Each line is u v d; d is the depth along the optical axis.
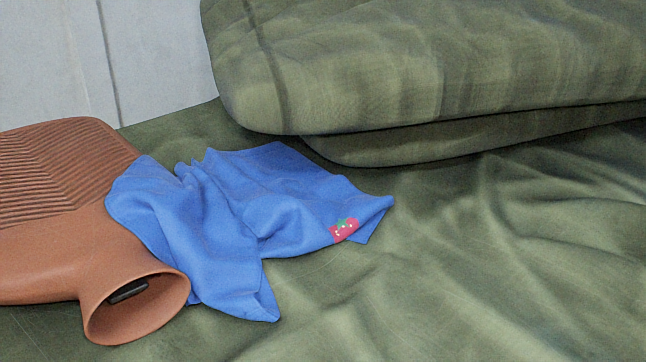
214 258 0.465
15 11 0.970
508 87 0.546
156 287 0.443
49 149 0.565
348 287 0.469
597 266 0.477
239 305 0.435
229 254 0.485
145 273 0.395
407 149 0.596
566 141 0.708
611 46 0.563
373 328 0.422
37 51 1.019
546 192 0.602
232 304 0.437
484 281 0.481
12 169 0.530
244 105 0.515
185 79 1.242
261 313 0.431
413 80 0.517
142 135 0.716
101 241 0.440
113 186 0.496
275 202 0.514
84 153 0.560
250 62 0.537
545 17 0.571
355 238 0.524
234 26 0.621
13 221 0.459
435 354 0.412
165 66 1.198
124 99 1.167
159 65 1.188
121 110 1.173
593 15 0.574
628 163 0.660
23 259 0.422
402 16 0.557
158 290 0.441
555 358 0.402
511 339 0.420
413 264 0.494
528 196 0.593
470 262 0.504
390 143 0.595
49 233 0.445
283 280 0.473
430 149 0.604
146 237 0.450
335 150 0.595
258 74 0.521
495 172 0.631
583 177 0.627
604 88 0.579
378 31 0.540
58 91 1.072
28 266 0.418
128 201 0.466
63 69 1.062
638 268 0.466
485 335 0.427
